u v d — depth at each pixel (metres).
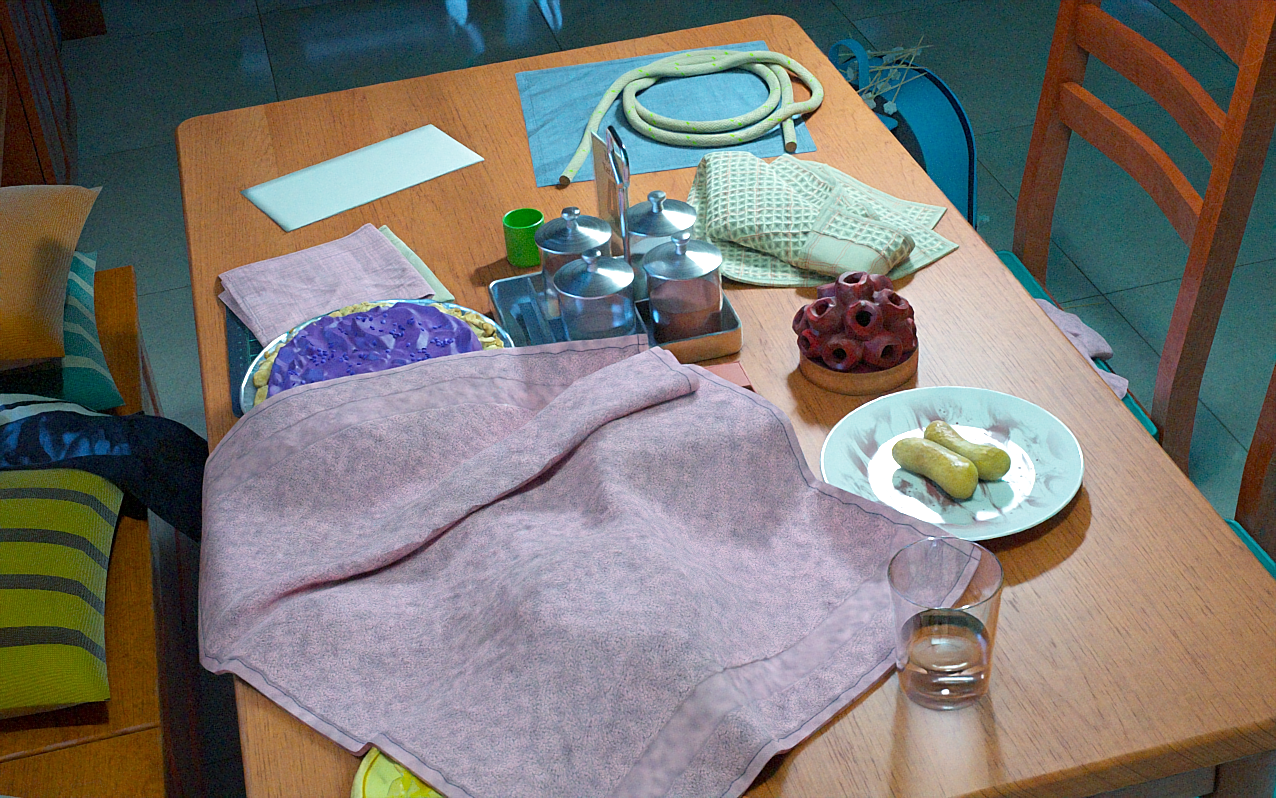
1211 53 3.712
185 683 2.145
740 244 1.710
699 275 1.526
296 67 4.026
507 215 1.718
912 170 1.813
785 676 1.233
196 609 2.543
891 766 1.169
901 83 2.761
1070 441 1.397
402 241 1.780
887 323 1.501
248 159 1.953
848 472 1.398
